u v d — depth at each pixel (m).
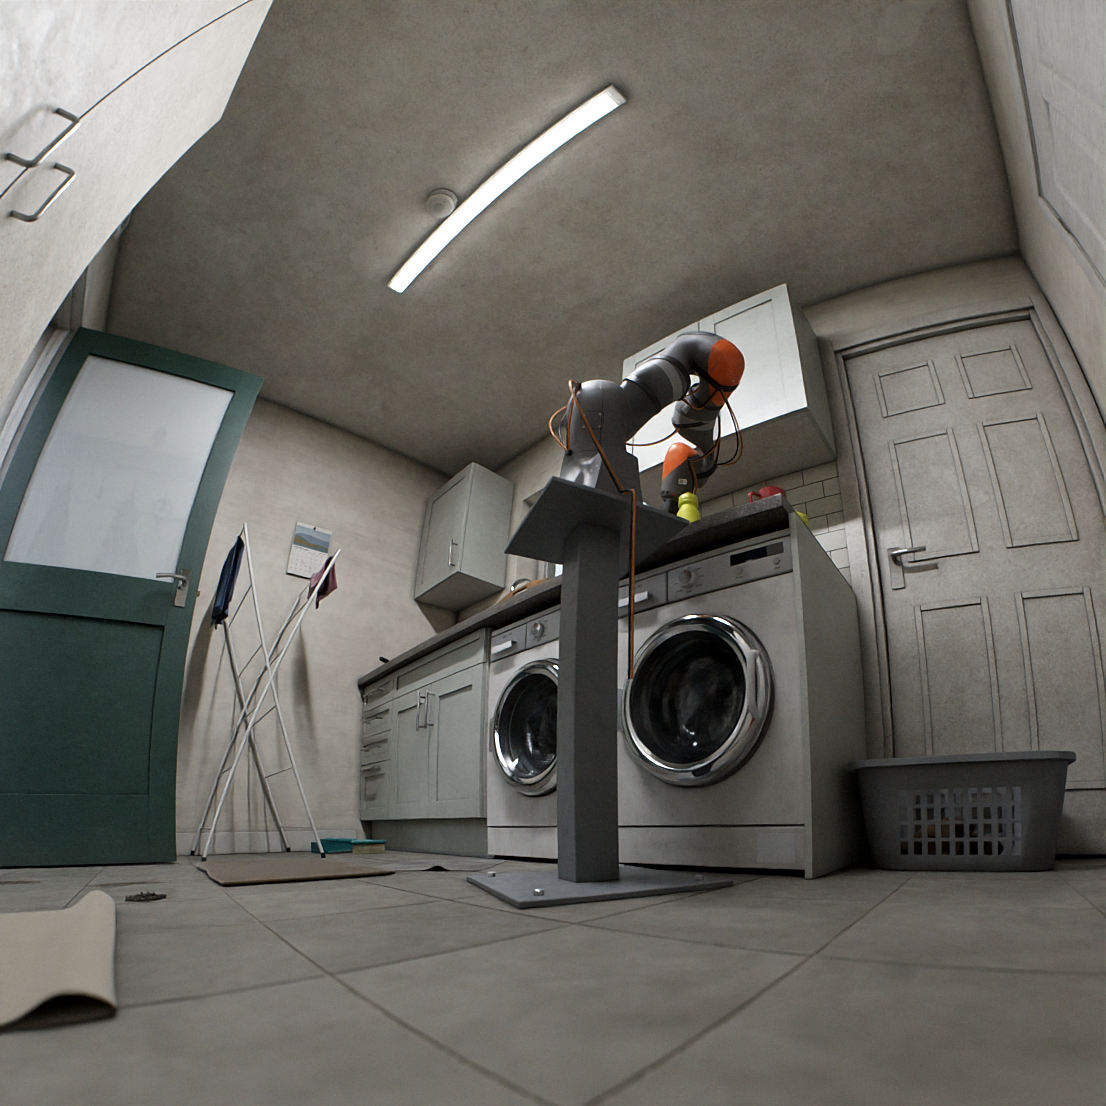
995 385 1.297
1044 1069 0.218
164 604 1.192
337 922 0.608
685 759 1.286
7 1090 0.094
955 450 1.403
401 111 0.537
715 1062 0.270
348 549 2.269
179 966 0.341
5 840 0.734
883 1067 0.250
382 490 2.391
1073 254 0.693
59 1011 0.182
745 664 1.172
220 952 0.406
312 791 2.190
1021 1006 0.307
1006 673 1.378
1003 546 1.355
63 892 0.572
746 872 1.279
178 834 1.605
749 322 1.453
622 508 0.972
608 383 0.987
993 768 1.046
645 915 0.725
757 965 0.464
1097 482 1.140
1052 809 0.999
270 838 1.988
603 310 1.660
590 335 1.804
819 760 1.159
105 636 1.024
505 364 1.919
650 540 1.113
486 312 1.573
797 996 0.375
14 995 0.160
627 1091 0.238
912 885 0.937
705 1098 0.231
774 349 1.404
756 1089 0.238
